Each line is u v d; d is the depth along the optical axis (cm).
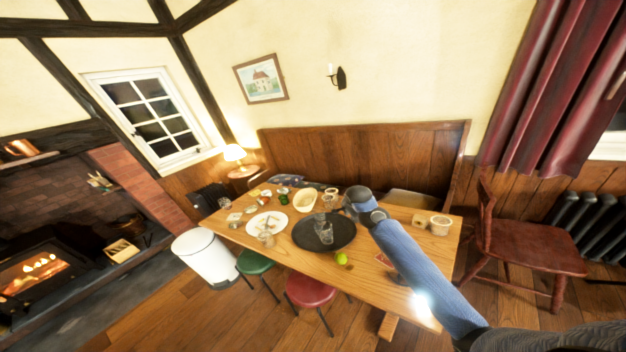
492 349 34.2
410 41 113.5
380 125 148.1
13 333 162.1
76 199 225.5
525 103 104.8
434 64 114.6
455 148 133.2
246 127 237.1
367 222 58.3
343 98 154.6
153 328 153.1
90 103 165.4
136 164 196.7
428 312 72.3
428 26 106.0
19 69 137.8
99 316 170.8
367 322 129.9
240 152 244.9
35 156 138.8
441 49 109.1
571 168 105.0
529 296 125.9
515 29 92.3
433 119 132.6
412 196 152.7
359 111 154.7
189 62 213.8
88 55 160.1
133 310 170.3
